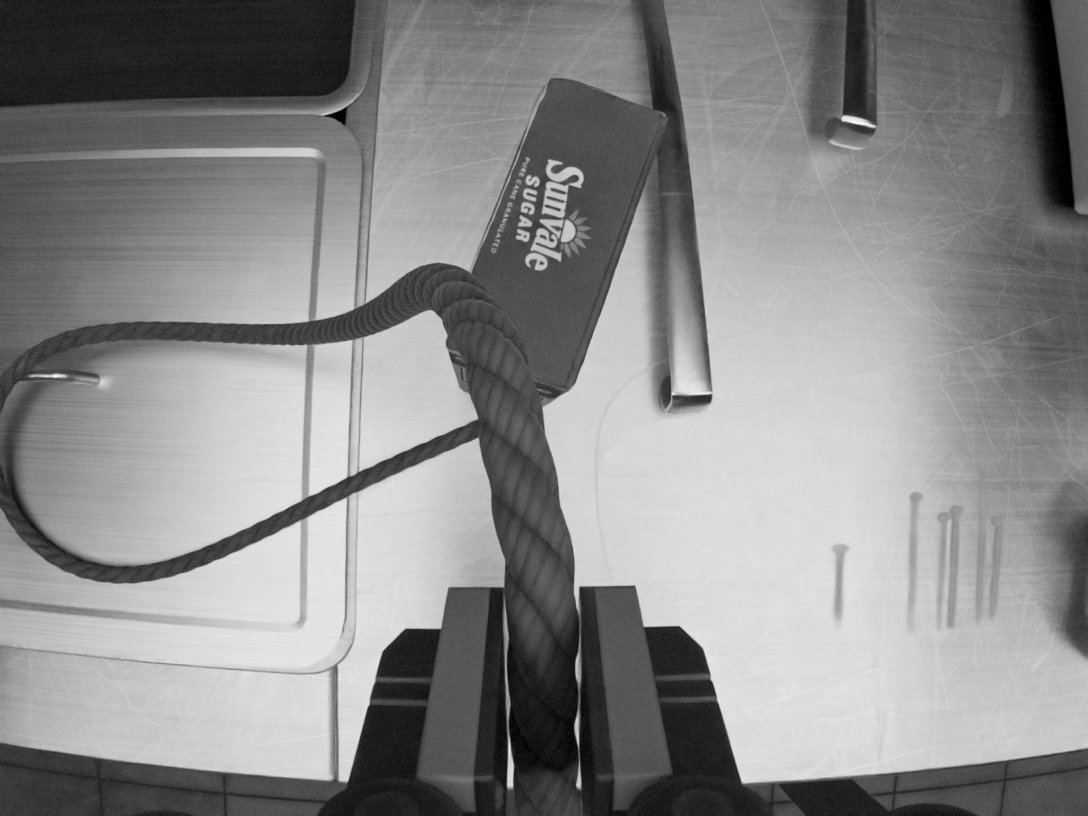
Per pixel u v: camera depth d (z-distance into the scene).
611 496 0.439
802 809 0.811
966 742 0.443
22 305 0.419
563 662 0.102
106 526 0.416
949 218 0.460
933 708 0.443
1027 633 0.449
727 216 0.452
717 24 0.458
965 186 0.462
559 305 0.265
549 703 0.103
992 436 0.454
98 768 1.216
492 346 0.115
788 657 0.440
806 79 0.459
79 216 0.424
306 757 0.422
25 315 0.419
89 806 1.210
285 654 0.417
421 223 0.442
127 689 0.418
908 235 0.458
